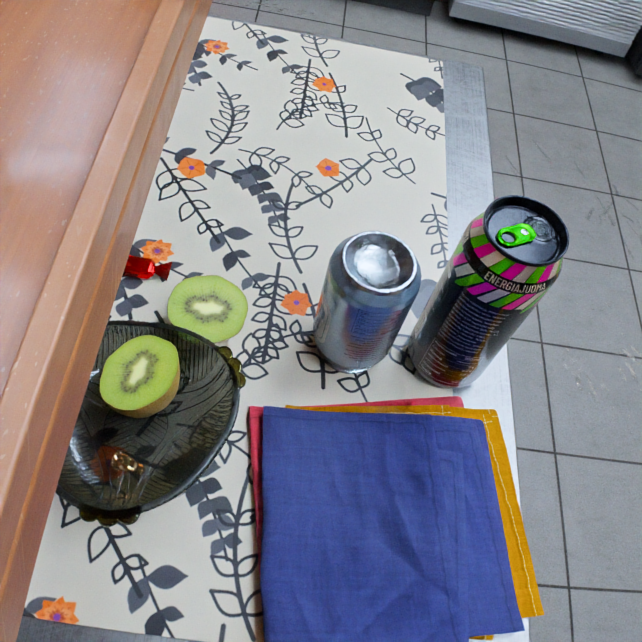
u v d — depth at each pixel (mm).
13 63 151
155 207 558
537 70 2265
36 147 138
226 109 639
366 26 2225
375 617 396
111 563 401
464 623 404
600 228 1883
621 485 1445
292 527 414
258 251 552
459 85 730
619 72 2364
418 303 552
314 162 621
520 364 1575
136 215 146
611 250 1842
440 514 442
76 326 113
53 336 104
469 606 415
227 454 452
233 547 419
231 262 541
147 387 421
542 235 392
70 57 155
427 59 742
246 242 555
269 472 432
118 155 128
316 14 2214
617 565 1341
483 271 385
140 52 146
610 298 1742
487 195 642
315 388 491
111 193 123
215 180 587
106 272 128
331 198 600
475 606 416
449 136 680
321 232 575
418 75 723
